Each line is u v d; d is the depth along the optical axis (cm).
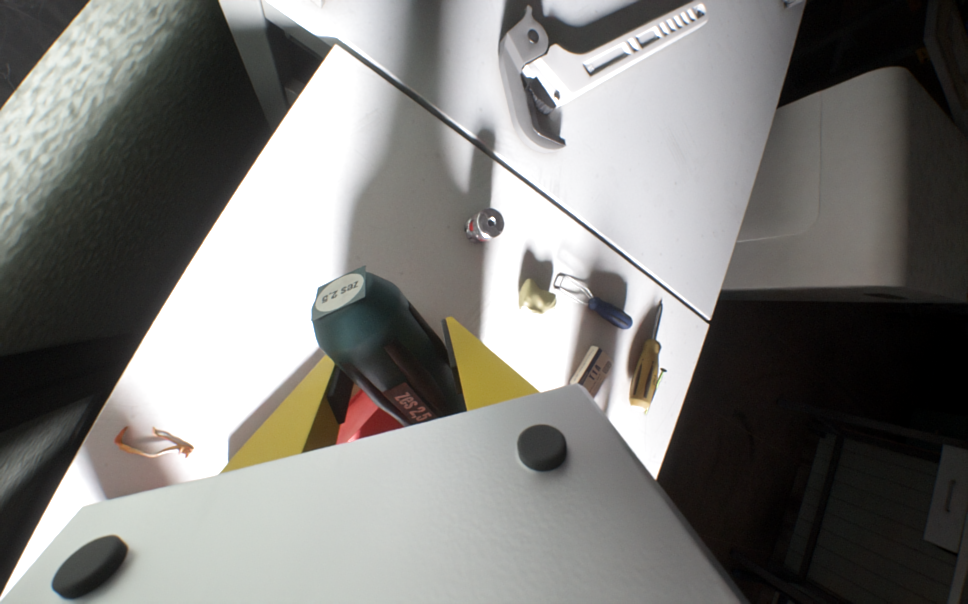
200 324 27.2
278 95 49.9
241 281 28.3
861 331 246.7
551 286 41.3
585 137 43.1
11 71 28.0
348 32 31.4
